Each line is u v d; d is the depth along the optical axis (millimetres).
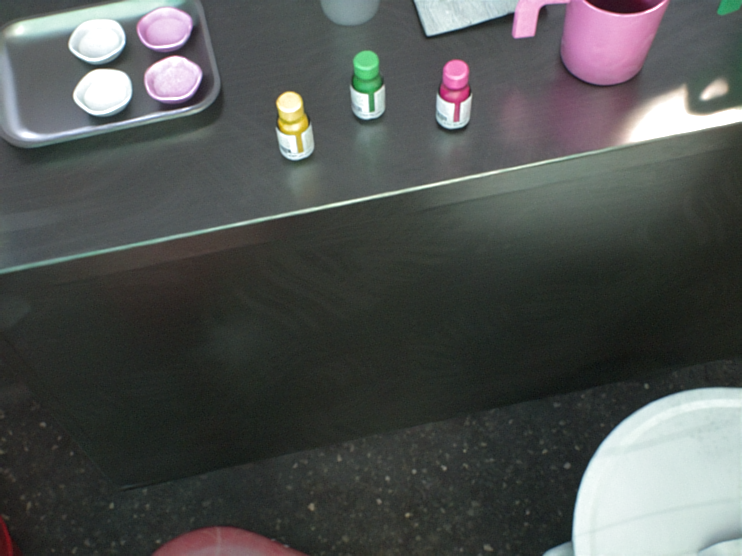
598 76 915
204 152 905
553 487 1551
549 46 954
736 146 994
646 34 871
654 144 900
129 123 901
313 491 1560
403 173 886
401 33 969
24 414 1642
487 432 1599
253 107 929
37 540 1538
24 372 1076
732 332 1446
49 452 1608
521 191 978
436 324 1203
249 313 1073
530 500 1542
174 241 865
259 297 1047
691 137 904
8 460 1604
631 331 1360
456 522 1529
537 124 908
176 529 1538
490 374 1385
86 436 1261
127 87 924
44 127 922
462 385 1398
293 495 1558
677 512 1091
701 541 1074
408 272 1072
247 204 875
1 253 858
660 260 1184
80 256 855
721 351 1507
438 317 1187
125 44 970
